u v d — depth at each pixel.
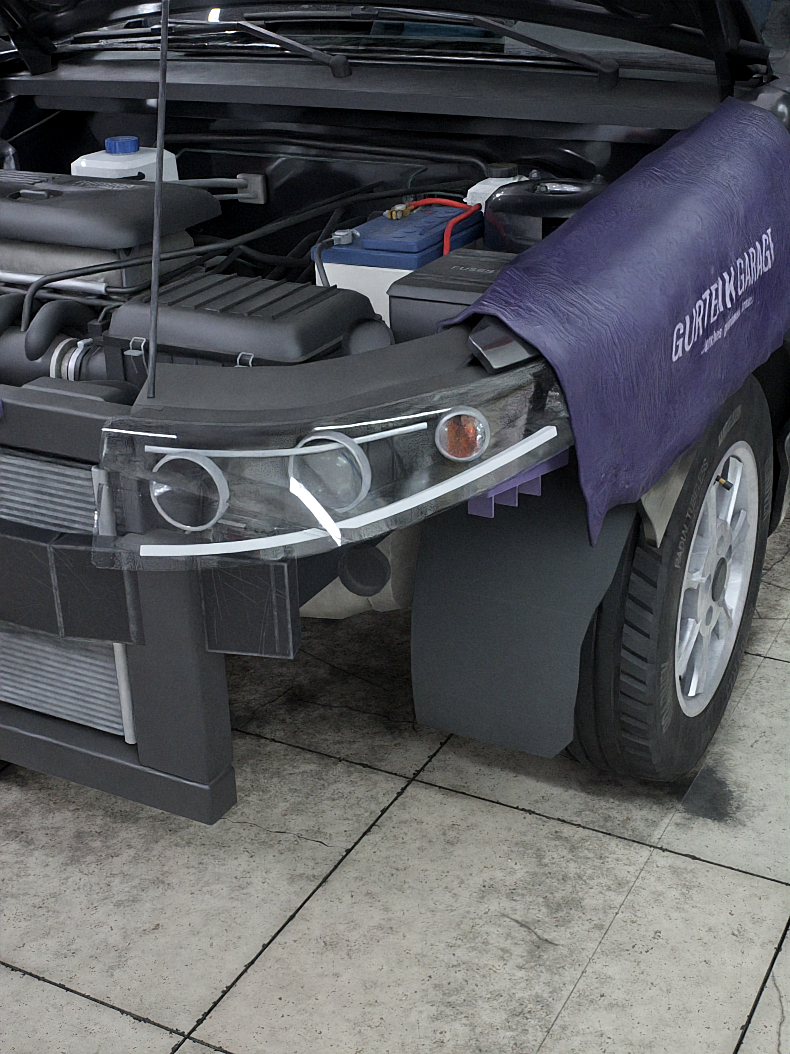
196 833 2.117
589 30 2.309
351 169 2.723
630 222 1.762
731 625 2.271
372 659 2.567
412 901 1.964
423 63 2.615
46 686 1.799
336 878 2.013
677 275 1.711
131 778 1.752
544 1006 1.777
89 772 1.785
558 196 2.007
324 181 2.761
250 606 1.597
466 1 2.350
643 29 2.250
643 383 1.668
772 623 2.646
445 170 2.632
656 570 1.855
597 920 1.918
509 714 1.897
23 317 2.038
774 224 1.970
